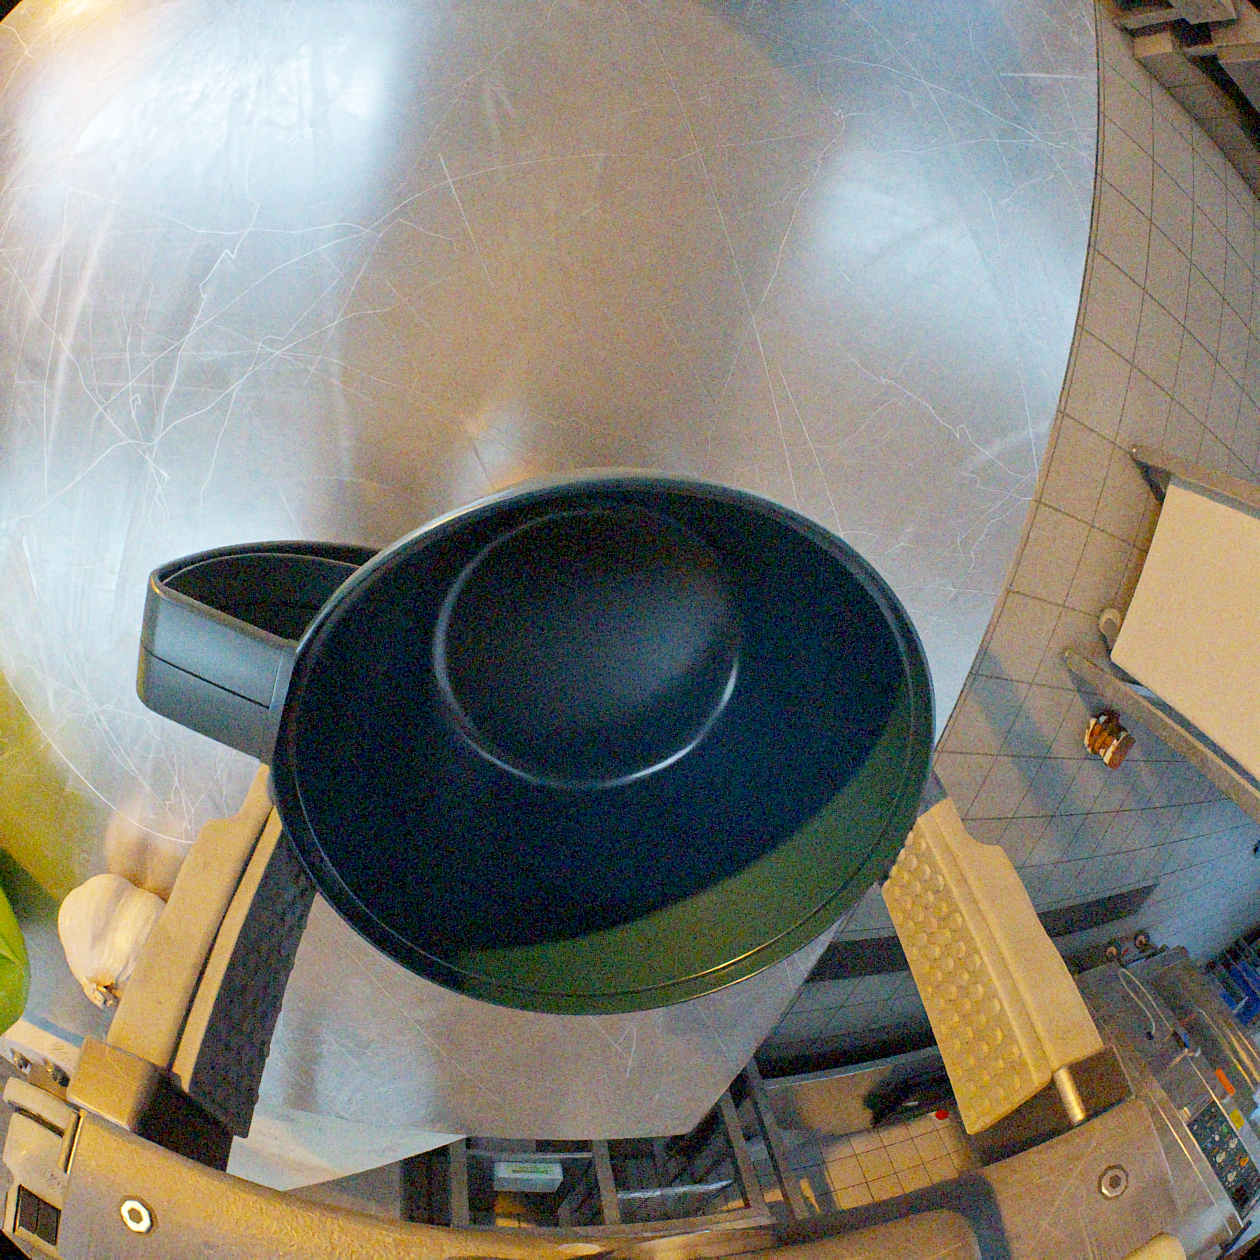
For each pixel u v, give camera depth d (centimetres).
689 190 10.9
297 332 10.8
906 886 10.2
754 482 13.6
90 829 14.4
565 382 12.2
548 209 10.7
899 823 10.4
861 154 10.9
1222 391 111.7
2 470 10.0
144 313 9.7
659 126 10.2
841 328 12.5
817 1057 191.5
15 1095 19.4
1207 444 117.3
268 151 9.0
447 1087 21.7
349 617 7.9
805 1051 187.2
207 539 12.1
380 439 12.0
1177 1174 92.4
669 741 15.6
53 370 9.5
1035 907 178.3
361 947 17.5
